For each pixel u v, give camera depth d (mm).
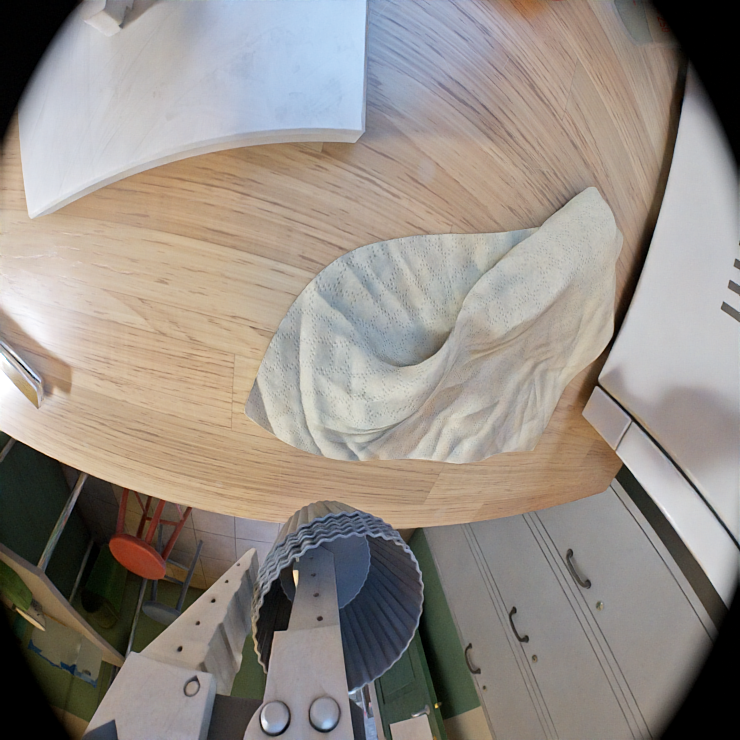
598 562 436
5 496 445
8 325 65
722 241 69
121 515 774
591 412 191
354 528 81
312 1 53
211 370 120
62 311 80
